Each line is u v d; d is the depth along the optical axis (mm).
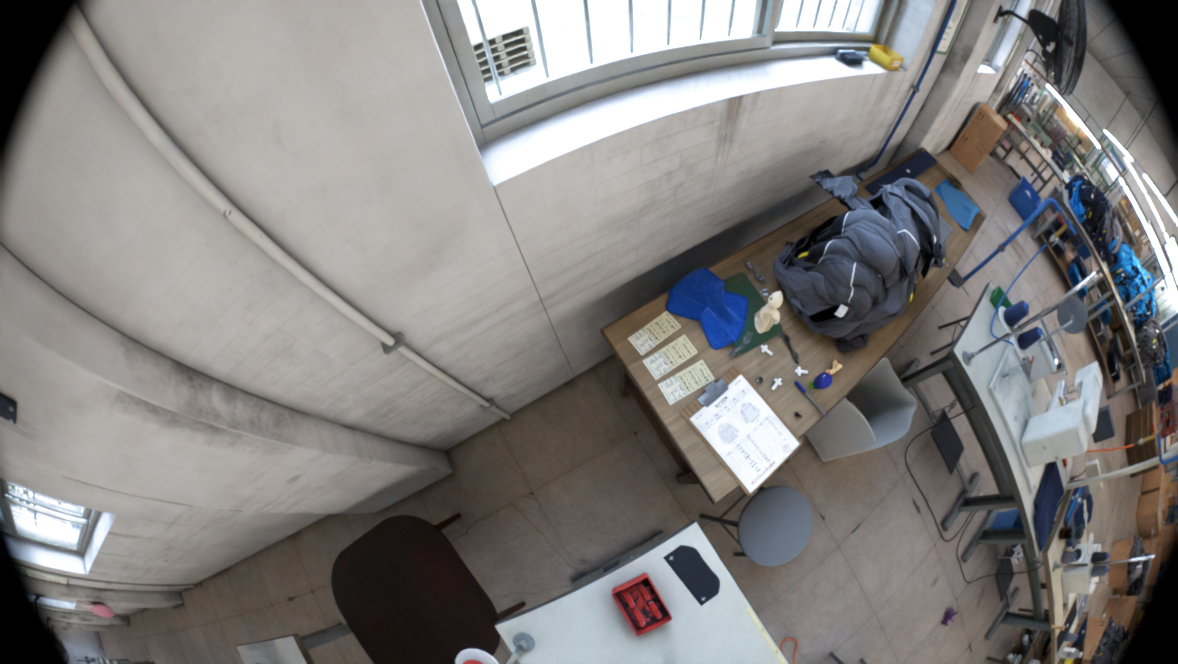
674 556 795
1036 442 591
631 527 1489
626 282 1236
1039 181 2313
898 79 890
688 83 727
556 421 1707
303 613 1308
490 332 1036
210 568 1218
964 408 1121
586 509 1537
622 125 664
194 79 154
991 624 783
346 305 611
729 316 1063
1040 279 1691
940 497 1292
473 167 560
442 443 1575
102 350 193
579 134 661
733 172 985
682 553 796
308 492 939
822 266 913
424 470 1382
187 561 946
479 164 562
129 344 267
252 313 482
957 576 1058
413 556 1099
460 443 1697
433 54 354
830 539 1343
